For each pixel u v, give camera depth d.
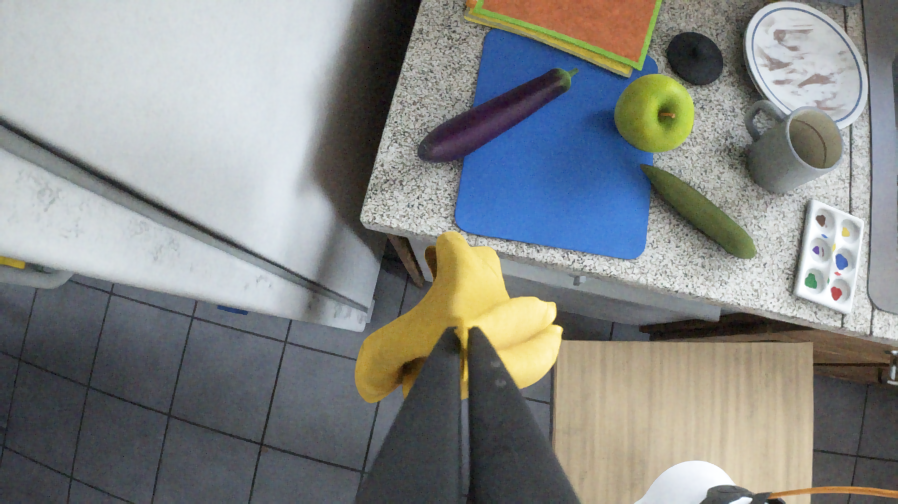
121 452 1.433
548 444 0.126
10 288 1.518
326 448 1.447
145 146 0.344
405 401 0.140
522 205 0.625
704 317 0.789
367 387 0.355
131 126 0.322
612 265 0.617
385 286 1.530
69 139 0.267
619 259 0.618
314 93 0.652
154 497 1.412
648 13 0.666
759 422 0.666
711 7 0.683
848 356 0.913
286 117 0.584
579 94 0.651
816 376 1.486
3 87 0.210
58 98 0.250
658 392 0.674
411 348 0.214
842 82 0.649
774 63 0.653
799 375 0.678
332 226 0.880
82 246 0.299
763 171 0.608
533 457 0.121
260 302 0.630
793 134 0.614
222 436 1.449
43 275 0.741
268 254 0.626
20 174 0.236
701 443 0.662
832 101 0.644
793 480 0.651
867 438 1.449
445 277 0.280
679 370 0.679
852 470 1.432
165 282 0.410
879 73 0.666
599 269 0.616
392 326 0.399
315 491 1.425
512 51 0.661
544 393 1.479
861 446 1.445
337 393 1.475
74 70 0.257
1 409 1.446
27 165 0.242
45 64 0.234
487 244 0.620
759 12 0.653
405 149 0.640
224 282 0.520
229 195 0.491
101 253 0.320
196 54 0.377
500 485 0.114
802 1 0.690
